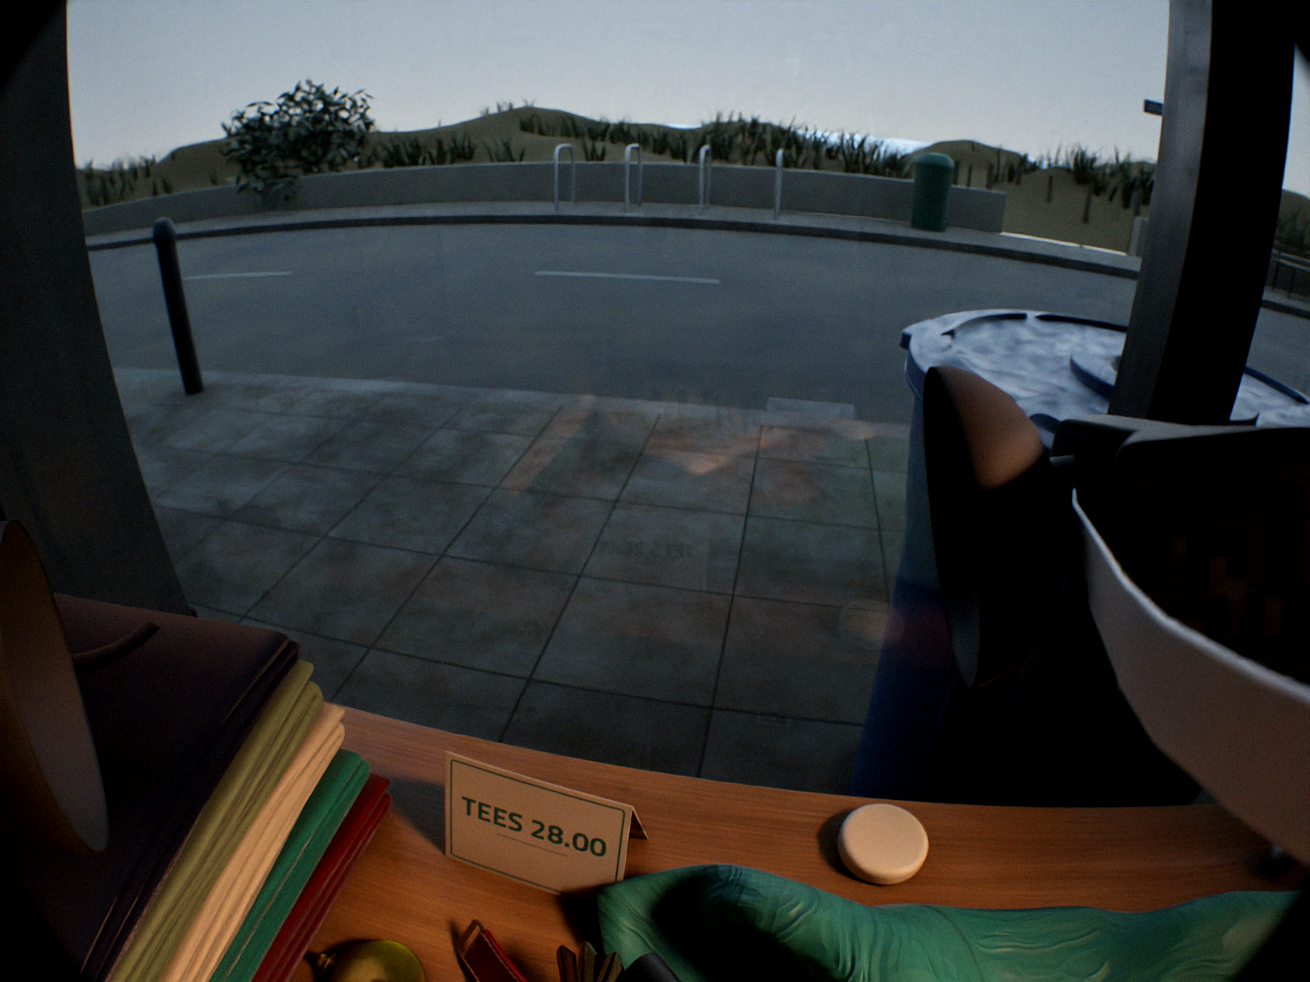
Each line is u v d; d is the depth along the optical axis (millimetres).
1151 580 51
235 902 244
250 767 271
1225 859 311
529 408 2854
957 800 861
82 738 74
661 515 2139
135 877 193
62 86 638
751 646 1625
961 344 875
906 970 237
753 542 2015
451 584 1811
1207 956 233
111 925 173
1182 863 317
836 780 1275
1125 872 321
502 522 2087
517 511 2144
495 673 1527
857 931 258
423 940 302
